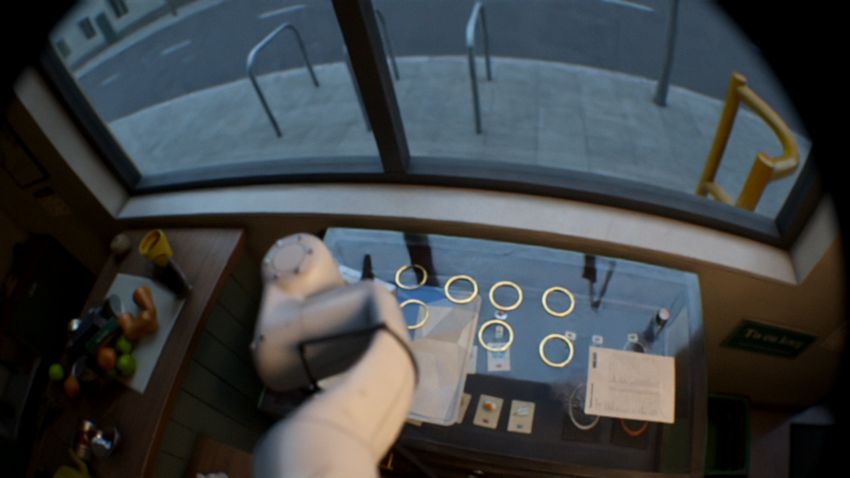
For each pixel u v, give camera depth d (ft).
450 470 3.249
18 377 5.780
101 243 5.474
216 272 3.807
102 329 3.152
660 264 2.915
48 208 4.724
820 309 2.345
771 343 3.114
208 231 4.143
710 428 4.470
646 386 2.451
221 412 4.262
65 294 6.339
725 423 4.262
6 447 4.787
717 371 4.061
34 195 4.417
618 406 2.441
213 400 4.098
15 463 4.968
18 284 5.273
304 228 3.900
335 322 1.134
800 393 3.755
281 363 1.145
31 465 3.200
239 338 4.446
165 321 3.663
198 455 3.758
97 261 6.269
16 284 5.302
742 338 3.265
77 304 6.693
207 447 3.784
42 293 5.736
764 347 3.227
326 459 0.743
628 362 2.560
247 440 4.777
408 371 1.009
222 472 3.629
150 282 3.994
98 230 5.065
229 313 4.221
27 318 5.414
